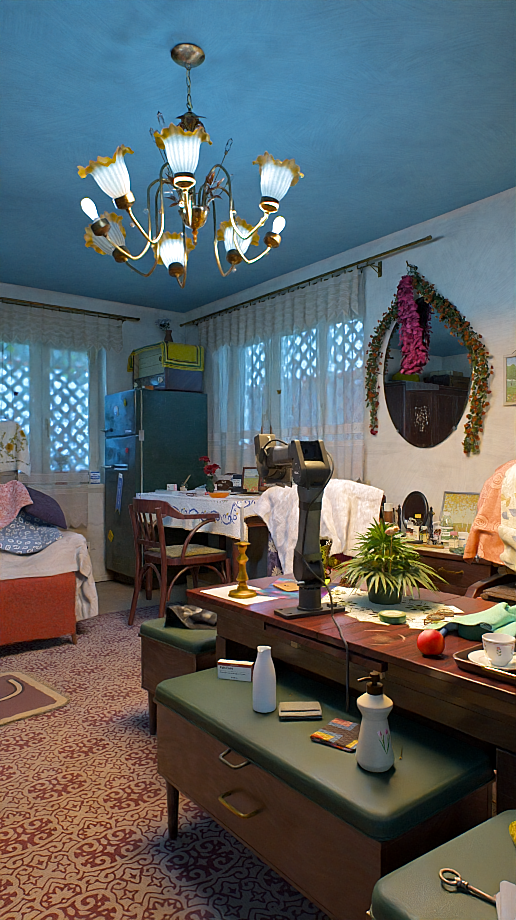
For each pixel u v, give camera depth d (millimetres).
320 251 3961
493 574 2750
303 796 1145
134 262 4160
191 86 2212
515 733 1094
